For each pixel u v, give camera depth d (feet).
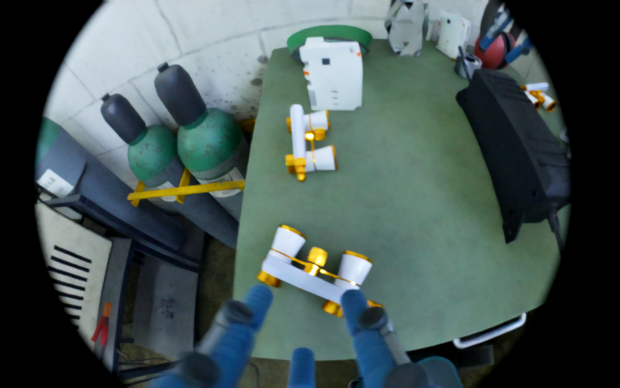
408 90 1.003
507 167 0.546
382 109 0.944
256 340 0.524
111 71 1.467
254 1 1.212
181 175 2.108
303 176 0.686
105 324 1.453
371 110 0.949
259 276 0.568
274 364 2.733
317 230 0.689
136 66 1.503
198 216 2.640
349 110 0.968
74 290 1.331
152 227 2.941
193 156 1.653
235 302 0.297
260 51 1.593
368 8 1.255
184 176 2.011
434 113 0.889
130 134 1.573
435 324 0.463
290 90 1.129
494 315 0.420
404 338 0.464
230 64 1.674
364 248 0.632
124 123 1.472
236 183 1.802
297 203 0.753
